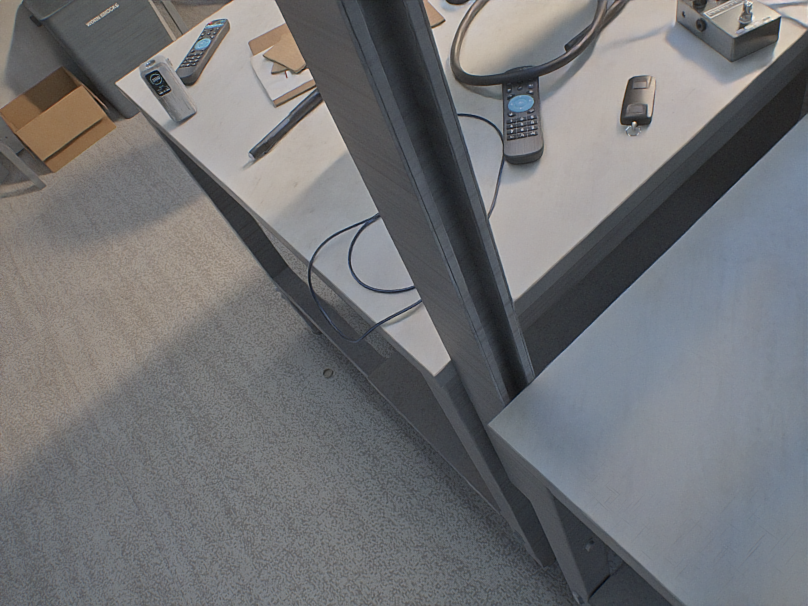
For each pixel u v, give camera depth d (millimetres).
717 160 1333
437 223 382
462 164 368
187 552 1492
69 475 1725
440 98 332
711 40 739
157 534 1543
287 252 1977
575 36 813
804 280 549
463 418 695
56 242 2375
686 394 522
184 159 1239
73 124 2599
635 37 797
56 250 2345
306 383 1672
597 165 693
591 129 727
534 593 1230
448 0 961
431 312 528
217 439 1652
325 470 1511
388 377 1263
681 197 1306
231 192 867
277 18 1101
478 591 1261
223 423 1676
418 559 1330
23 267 2346
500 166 730
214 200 1327
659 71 750
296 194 813
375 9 319
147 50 2632
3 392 1991
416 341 630
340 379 1648
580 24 845
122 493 1641
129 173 2498
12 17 2562
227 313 1902
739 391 511
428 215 374
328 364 1686
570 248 641
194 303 1968
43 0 2572
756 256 575
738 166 1309
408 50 334
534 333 1224
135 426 1756
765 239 582
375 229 736
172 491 1601
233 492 1549
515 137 728
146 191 2392
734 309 552
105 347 1972
